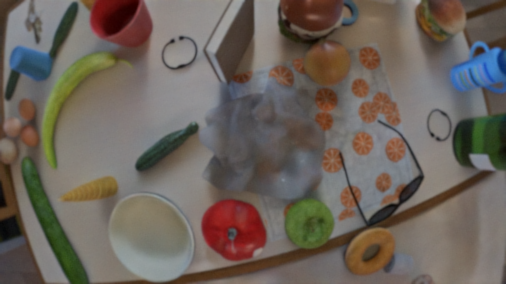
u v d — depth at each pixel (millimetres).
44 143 427
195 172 450
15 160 452
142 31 413
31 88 457
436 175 448
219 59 323
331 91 453
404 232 457
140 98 455
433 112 452
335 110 452
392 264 420
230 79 443
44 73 441
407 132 451
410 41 458
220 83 455
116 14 427
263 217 447
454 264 453
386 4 461
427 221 458
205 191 449
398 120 451
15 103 456
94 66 428
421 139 451
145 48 458
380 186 447
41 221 400
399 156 448
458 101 453
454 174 448
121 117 454
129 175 450
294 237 378
